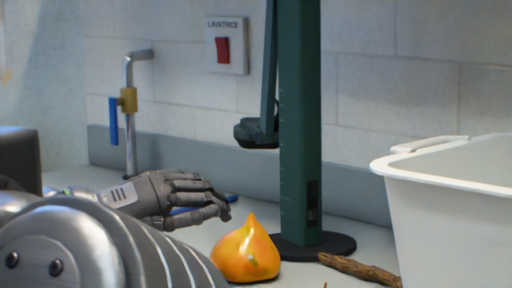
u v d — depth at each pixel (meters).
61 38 1.841
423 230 0.929
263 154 1.505
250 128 1.321
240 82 1.533
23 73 1.959
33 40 1.910
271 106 1.291
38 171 0.510
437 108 1.290
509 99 1.211
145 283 0.393
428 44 1.276
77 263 0.395
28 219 0.414
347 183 1.401
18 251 0.407
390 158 0.980
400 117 1.335
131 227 0.408
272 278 1.161
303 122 1.209
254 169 1.525
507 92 1.211
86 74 1.809
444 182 0.879
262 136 1.303
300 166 1.226
